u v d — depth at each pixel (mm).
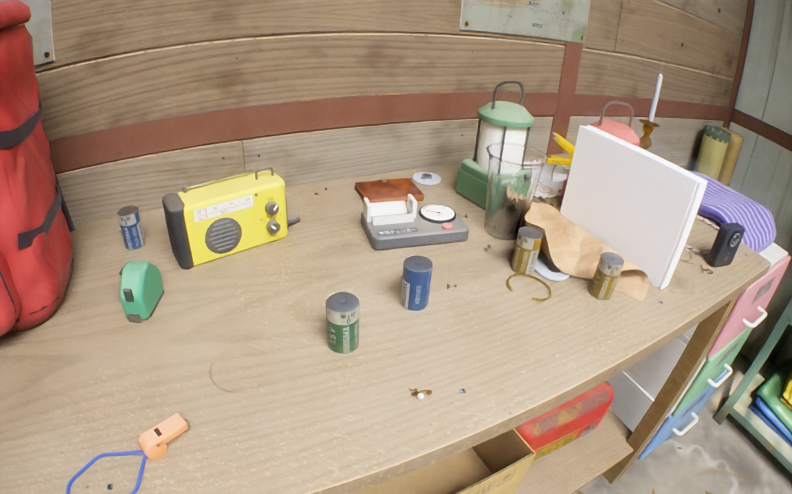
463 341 500
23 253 388
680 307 569
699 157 1360
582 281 613
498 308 554
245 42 656
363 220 688
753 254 722
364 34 738
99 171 644
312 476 343
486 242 689
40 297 424
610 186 650
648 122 853
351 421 398
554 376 457
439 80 850
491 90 914
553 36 900
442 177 895
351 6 699
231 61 662
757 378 1322
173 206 534
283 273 588
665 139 1299
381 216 667
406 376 451
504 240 698
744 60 1329
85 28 518
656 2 985
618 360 478
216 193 575
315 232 683
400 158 906
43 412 343
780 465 1065
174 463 333
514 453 884
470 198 805
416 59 805
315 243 656
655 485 1093
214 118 696
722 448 1177
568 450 1041
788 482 994
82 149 608
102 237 630
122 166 661
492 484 794
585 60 982
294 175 822
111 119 613
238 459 348
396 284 584
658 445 1204
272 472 342
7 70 318
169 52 607
